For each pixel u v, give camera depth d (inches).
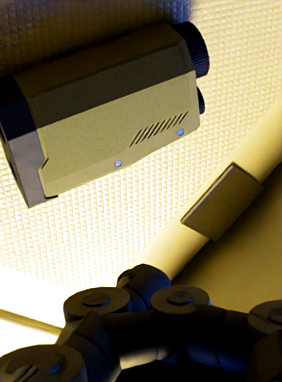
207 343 6.59
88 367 6.12
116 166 16.29
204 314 6.69
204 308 6.75
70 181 15.94
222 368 7.11
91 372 6.12
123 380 7.04
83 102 14.87
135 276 7.70
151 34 15.70
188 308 6.79
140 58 15.12
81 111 14.88
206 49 15.79
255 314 6.53
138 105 15.42
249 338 6.41
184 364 6.91
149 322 6.74
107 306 6.99
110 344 6.57
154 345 6.71
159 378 7.17
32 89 14.68
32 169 15.21
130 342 6.64
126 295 7.19
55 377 5.58
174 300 6.92
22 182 15.30
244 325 6.47
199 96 16.29
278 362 5.75
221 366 6.67
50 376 5.57
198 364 7.17
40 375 5.53
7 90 14.73
